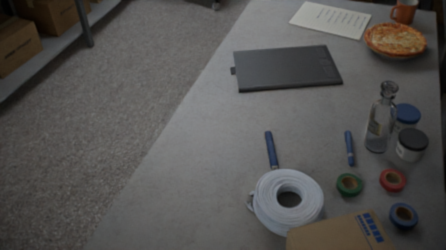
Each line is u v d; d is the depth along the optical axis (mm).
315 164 1168
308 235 821
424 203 1058
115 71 2835
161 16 3415
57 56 3001
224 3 3557
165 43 3091
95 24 3346
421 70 1491
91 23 3089
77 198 2024
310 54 1572
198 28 3246
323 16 1805
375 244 803
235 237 1000
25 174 2152
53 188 2076
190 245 987
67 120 2464
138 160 2202
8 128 2427
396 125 1240
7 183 2110
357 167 1155
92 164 2190
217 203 1077
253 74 1486
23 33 2646
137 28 3276
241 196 1092
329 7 1866
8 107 2575
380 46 1545
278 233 986
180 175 1153
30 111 2539
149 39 3142
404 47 1532
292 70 1497
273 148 1193
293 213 984
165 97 2602
